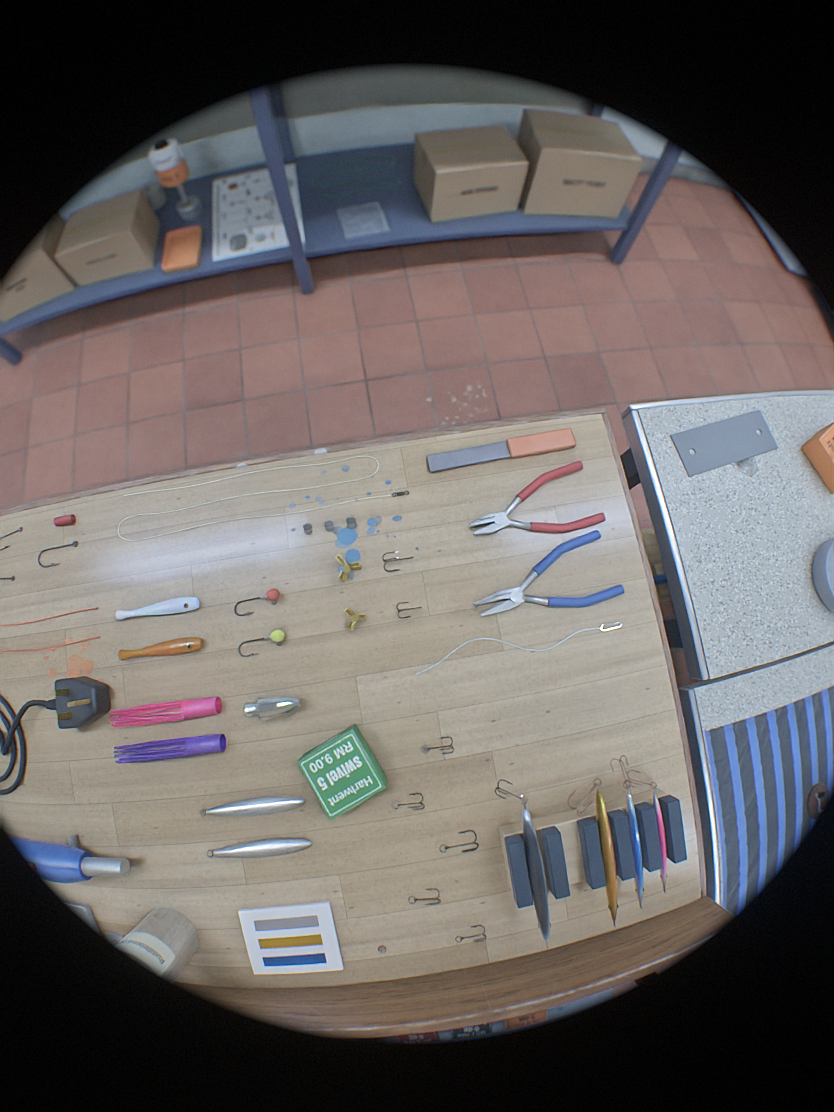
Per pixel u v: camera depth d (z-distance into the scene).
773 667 0.466
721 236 1.515
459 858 0.373
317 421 1.317
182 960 0.313
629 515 0.437
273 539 0.428
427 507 0.436
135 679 0.400
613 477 0.445
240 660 0.405
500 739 0.394
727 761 0.445
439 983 0.334
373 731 0.394
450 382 1.348
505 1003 0.292
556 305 1.412
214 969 0.346
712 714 0.456
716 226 1.525
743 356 1.393
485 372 1.356
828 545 0.416
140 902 0.357
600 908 0.363
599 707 0.400
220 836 0.373
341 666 0.405
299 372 1.349
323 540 0.428
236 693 0.399
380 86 1.151
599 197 1.224
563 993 0.288
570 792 0.385
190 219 1.283
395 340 1.375
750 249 1.509
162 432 1.307
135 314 1.395
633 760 0.391
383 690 0.401
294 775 0.386
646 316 1.413
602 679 0.405
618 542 0.431
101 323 1.389
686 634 0.426
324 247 1.260
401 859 0.372
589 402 1.341
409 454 0.447
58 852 0.332
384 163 1.341
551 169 1.130
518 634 0.413
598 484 0.443
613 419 1.331
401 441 0.450
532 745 0.393
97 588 0.416
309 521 0.432
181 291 1.412
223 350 1.364
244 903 0.361
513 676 0.405
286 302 1.402
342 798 0.359
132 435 1.305
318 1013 0.303
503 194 1.227
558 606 0.413
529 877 0.338
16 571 0.418
